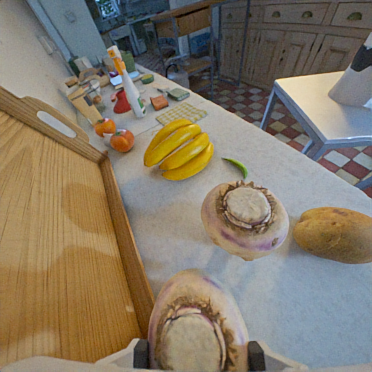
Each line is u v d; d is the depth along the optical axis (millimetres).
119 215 296
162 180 347
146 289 209
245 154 339
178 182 333
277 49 1473
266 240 112
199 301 97
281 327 169
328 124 364
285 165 300
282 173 291
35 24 836
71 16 1619
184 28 1220
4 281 115
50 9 1504
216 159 349
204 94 1986
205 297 99
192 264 232
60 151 304
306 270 196
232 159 326
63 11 1569
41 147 262
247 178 302
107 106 690
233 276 211
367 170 985
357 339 147
